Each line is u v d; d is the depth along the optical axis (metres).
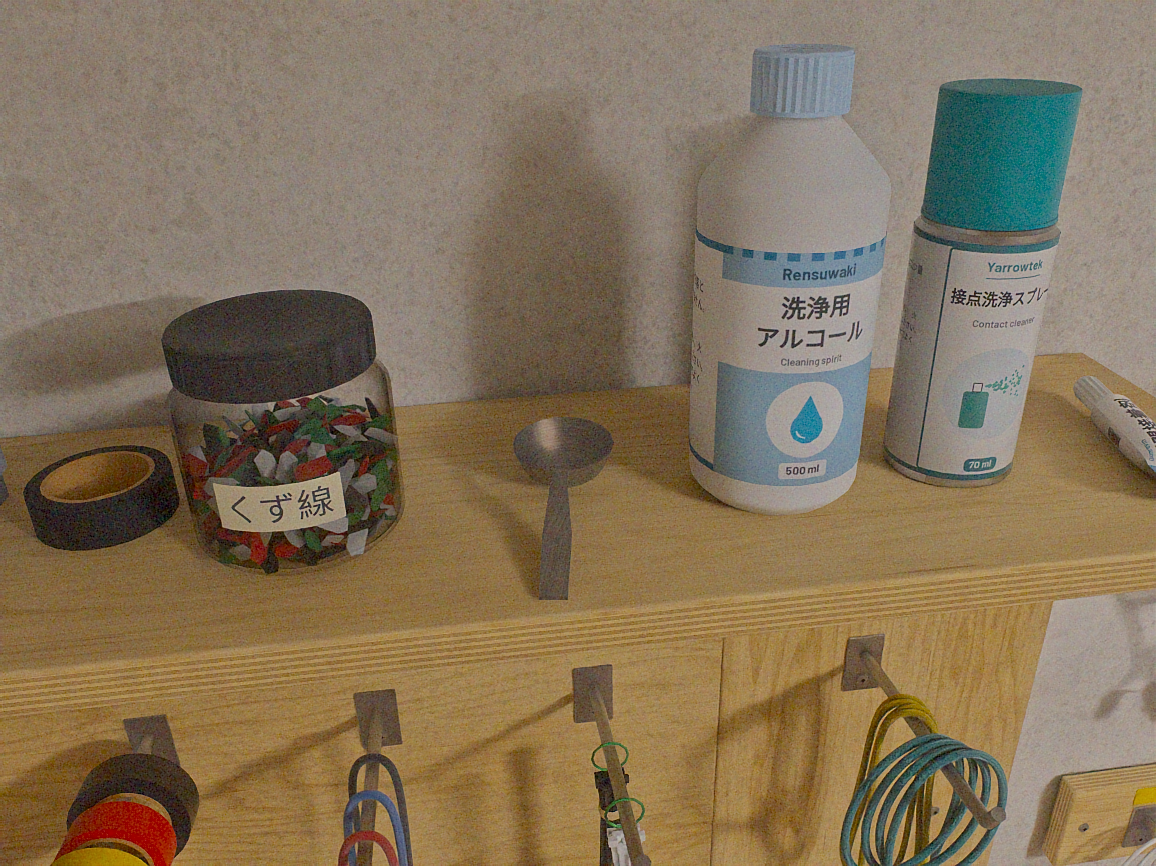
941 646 0.566
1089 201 0.484
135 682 0.312
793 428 0.352
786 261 0.324
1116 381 0.483
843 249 0.323
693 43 0.423
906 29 0.433
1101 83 0.457
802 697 0.569
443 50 0.410
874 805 0.478
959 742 0.479
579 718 0.549
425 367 0.474
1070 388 0.477
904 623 0.554
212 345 0.321
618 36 0.417
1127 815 0.679
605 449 0.401
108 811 0.448
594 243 0.458
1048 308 0.508
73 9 0.384
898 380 0.394
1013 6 0.435
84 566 0.357
